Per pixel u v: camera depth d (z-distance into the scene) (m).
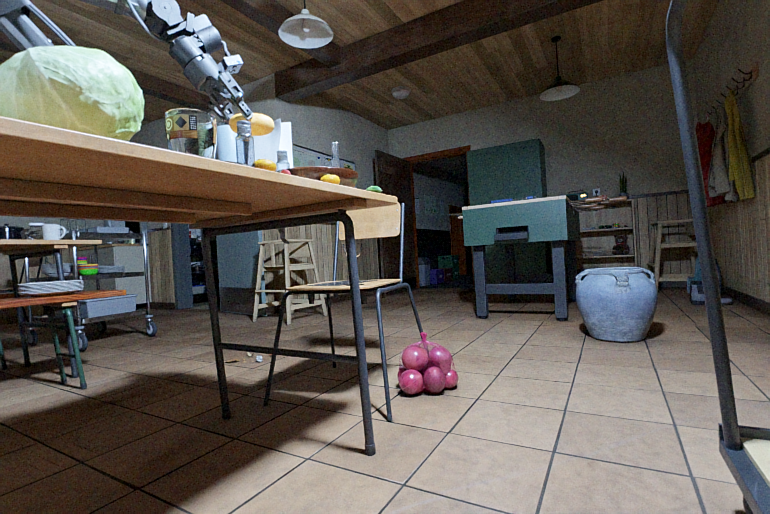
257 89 4.379
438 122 5.967
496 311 3.559
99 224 6.003
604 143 4.880
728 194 3.093
